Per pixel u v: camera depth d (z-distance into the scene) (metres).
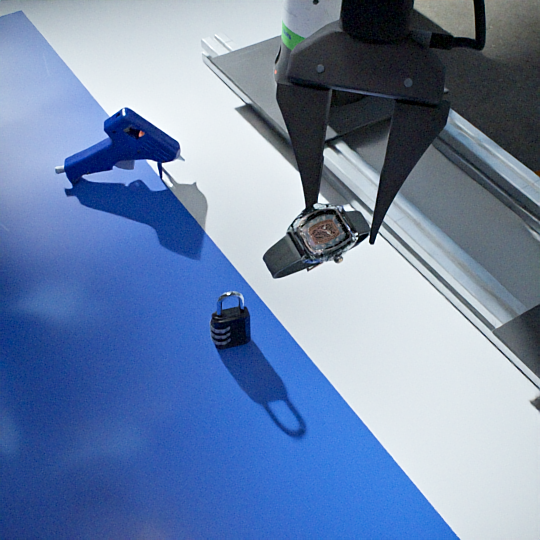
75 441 0.830
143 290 0.968
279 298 0.962
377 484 0.800
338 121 1.115
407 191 1.089
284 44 1.130
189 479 0.803
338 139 1.099
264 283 0.978
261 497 0.790
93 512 0.779
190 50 1.313
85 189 1.086
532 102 2.448
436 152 1.145
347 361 0.901
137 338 0.919
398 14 0.541
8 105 1.210
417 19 2.759
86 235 1.029
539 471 0.812
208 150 1.144
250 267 0.995
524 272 0.992
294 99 0.593
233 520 0.774
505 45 2.656
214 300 0.958
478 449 0.828
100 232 1.032
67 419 0.848
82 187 1.089
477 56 2.612
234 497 0.790
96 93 1.233
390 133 0.591
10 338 0.918
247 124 1.184
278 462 0.816
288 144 1.154
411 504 0.786
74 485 0.797
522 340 0.864
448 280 0.944
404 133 0.588
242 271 0.990
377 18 0.539
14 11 1.391
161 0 1.418
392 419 0.851
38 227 1.038
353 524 0.772
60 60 1.290
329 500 0.789
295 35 1.093
